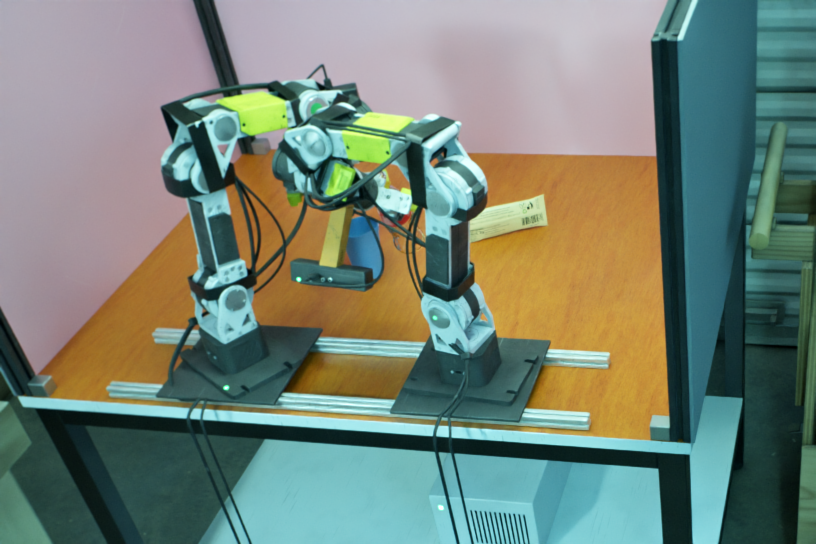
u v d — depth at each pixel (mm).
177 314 2005
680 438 1634
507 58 2236
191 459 2993
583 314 1899
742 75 1897
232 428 1817
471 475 2264
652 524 2337
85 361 1916
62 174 1921
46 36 1858
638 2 2109
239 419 1785
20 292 1844
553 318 1898
